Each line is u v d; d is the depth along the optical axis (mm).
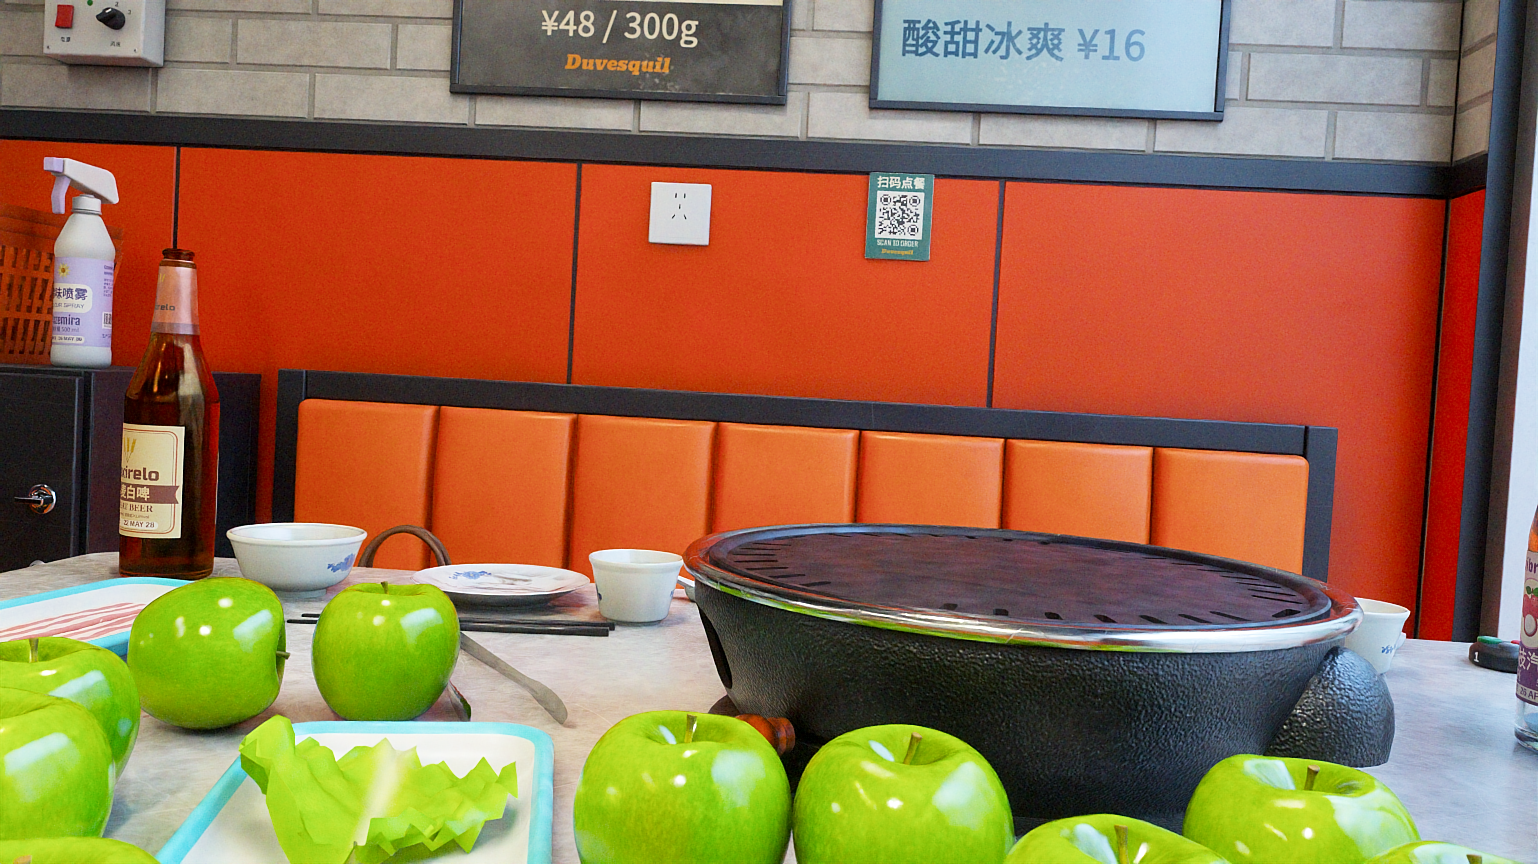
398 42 1739
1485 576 1542
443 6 1732
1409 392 1645
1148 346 1670
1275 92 1646
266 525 1048
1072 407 1681
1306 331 1653
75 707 429
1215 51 1646
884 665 507
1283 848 394
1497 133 1528
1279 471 1566
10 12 1784
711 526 1649
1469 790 652
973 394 1691
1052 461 1588
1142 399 1673
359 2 1742
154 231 1776
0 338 1687
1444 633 1579
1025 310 1682
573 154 1720
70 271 1442
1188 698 495
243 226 1766
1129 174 1661
